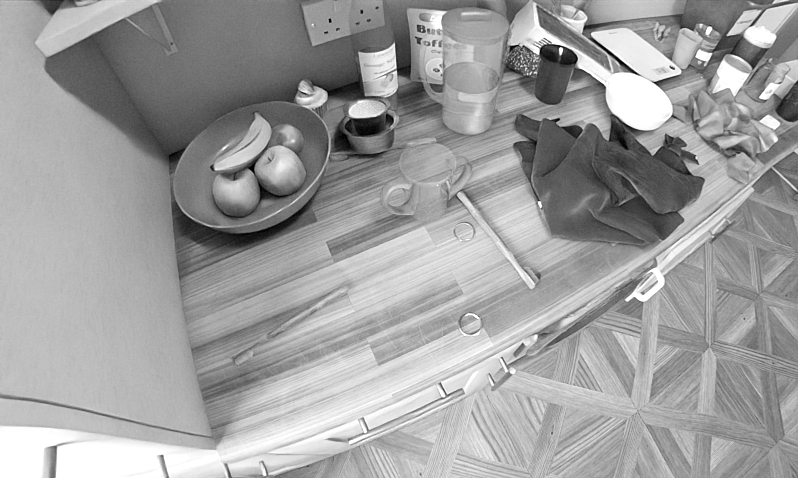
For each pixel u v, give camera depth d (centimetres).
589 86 75.7
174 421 36.4
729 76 67.4
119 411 27.7
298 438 43.8
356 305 52.6
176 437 35.2
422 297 52.7
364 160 66.8
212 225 52.0
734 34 82.4
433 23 64.6
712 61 84.0
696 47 73.2
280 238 59.2
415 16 64.8
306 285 54.6
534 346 89.0
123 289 38.2
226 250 58.5
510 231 57.4
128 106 56.2
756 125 59.7
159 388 36.9
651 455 105.9
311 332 50.8
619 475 104.2
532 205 59.7
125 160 50.0
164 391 37.6
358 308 52.3
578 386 124.4
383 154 67.2
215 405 45.5
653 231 51.8
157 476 46.4
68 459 25.8
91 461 31.1
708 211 57.1
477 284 53.2
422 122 71.1
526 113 71.3
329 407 45.2
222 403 45.6
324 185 64.3
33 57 30.1
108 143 45.3
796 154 178.6
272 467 85.4
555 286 52.1
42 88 30.7
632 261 53.1
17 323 20.1
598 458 109.0
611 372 125.5
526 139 67.5
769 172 171.4
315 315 52.1
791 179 167.6
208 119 70.4
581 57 69.3
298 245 58.3
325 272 55.6
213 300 53.9
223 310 53.0
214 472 63.3
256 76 68.2
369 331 50.5
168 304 49.1
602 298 77.3
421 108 73.3
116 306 35.3
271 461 68.7
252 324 51.7
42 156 28.7
